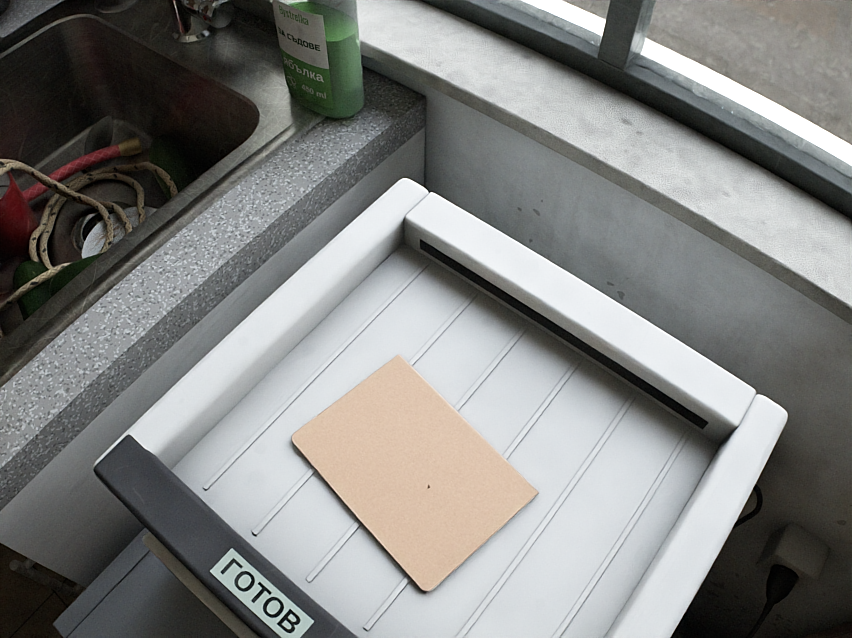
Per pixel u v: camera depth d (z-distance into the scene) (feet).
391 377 1.682
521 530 1.494
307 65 2.048
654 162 1.866
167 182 2.599
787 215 1.775
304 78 2.106
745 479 1.442
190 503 1.395
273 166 2.093
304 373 1.699
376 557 1.457
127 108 2.939
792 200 1.808
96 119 3.009
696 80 2.181
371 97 2.277
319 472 1.546
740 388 1.574
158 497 1.399
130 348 1.740
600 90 2.034
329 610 1.391
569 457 1.589
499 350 1.744
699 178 1.838
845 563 2.504
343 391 1.675
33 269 2.367
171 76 2.489
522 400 1.669
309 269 1.735
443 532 1.476
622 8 1.827
